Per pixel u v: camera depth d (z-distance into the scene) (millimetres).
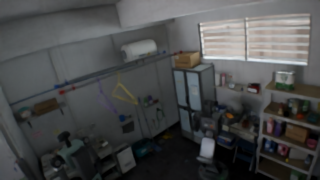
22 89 2398
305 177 2353
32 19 2080
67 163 2030
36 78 2495
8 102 2304
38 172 2262
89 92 3057
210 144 2422
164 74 4069
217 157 3354
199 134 3594
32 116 2420
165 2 1902
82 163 2068
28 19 2051
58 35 2323
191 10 1678
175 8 1825
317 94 1814
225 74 3085
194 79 3132
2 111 1821
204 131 2488
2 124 1757
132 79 3555
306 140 2133
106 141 3144
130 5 2436
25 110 2308
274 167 2692
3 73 2203
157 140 4205
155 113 4122
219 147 3602
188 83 3293
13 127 2032
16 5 1396
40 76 2526
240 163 3097
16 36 2004
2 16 1580
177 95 3694
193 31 3287
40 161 2718
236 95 3060
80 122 3051
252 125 2752
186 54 3232
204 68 3050
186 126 3849
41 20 2150
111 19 2752
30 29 2091
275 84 2155
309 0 1743
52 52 2570
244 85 2864
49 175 2296
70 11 2354
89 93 3060
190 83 3251
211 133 2420
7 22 1904
